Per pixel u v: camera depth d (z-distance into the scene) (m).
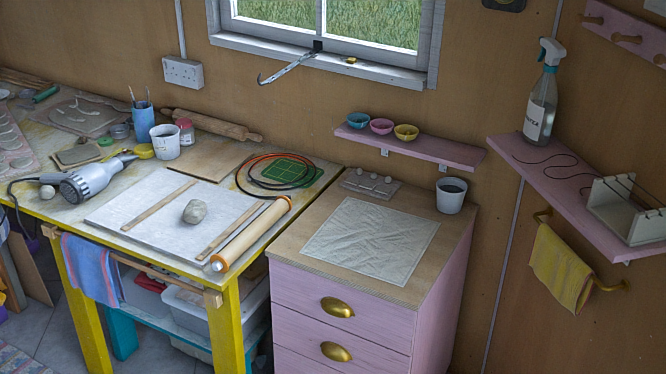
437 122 1.811
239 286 2.002
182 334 2.016
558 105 1.558
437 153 1.745
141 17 2.166
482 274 1.998
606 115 1.396
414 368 1.695
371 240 1.715
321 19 1.871
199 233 1.709
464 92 1.726
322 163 2.058
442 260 1.650
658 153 1.265
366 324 1.631
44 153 2.080
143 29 2.189
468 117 1.757
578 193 1.366
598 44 1.387
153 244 1.665
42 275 2.688
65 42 2.418
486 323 2.089
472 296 2.062
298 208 1.839
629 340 1.431
